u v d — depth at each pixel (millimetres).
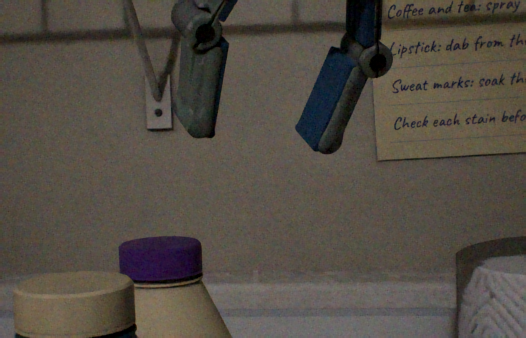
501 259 661
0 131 1073
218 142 1048
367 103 1027
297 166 1042
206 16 443
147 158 1059
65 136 1066
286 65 1032
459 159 1023
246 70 1037
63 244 1079
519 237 731
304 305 881
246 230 1055
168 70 1046
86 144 1064
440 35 1010
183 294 635
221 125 1046
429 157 1023
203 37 446
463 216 1028
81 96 1060
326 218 1044
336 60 488
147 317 627
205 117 463
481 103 1012
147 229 1067
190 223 1061
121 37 1048
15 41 1061
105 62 1053
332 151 493
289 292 883
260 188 1048
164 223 1064
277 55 1032
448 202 1028
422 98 1018
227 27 1035
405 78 1018
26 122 1069
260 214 1051
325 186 1041
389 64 482
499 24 1002
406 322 867
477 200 1025
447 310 865
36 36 1058
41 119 1067
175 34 1042
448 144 1020
